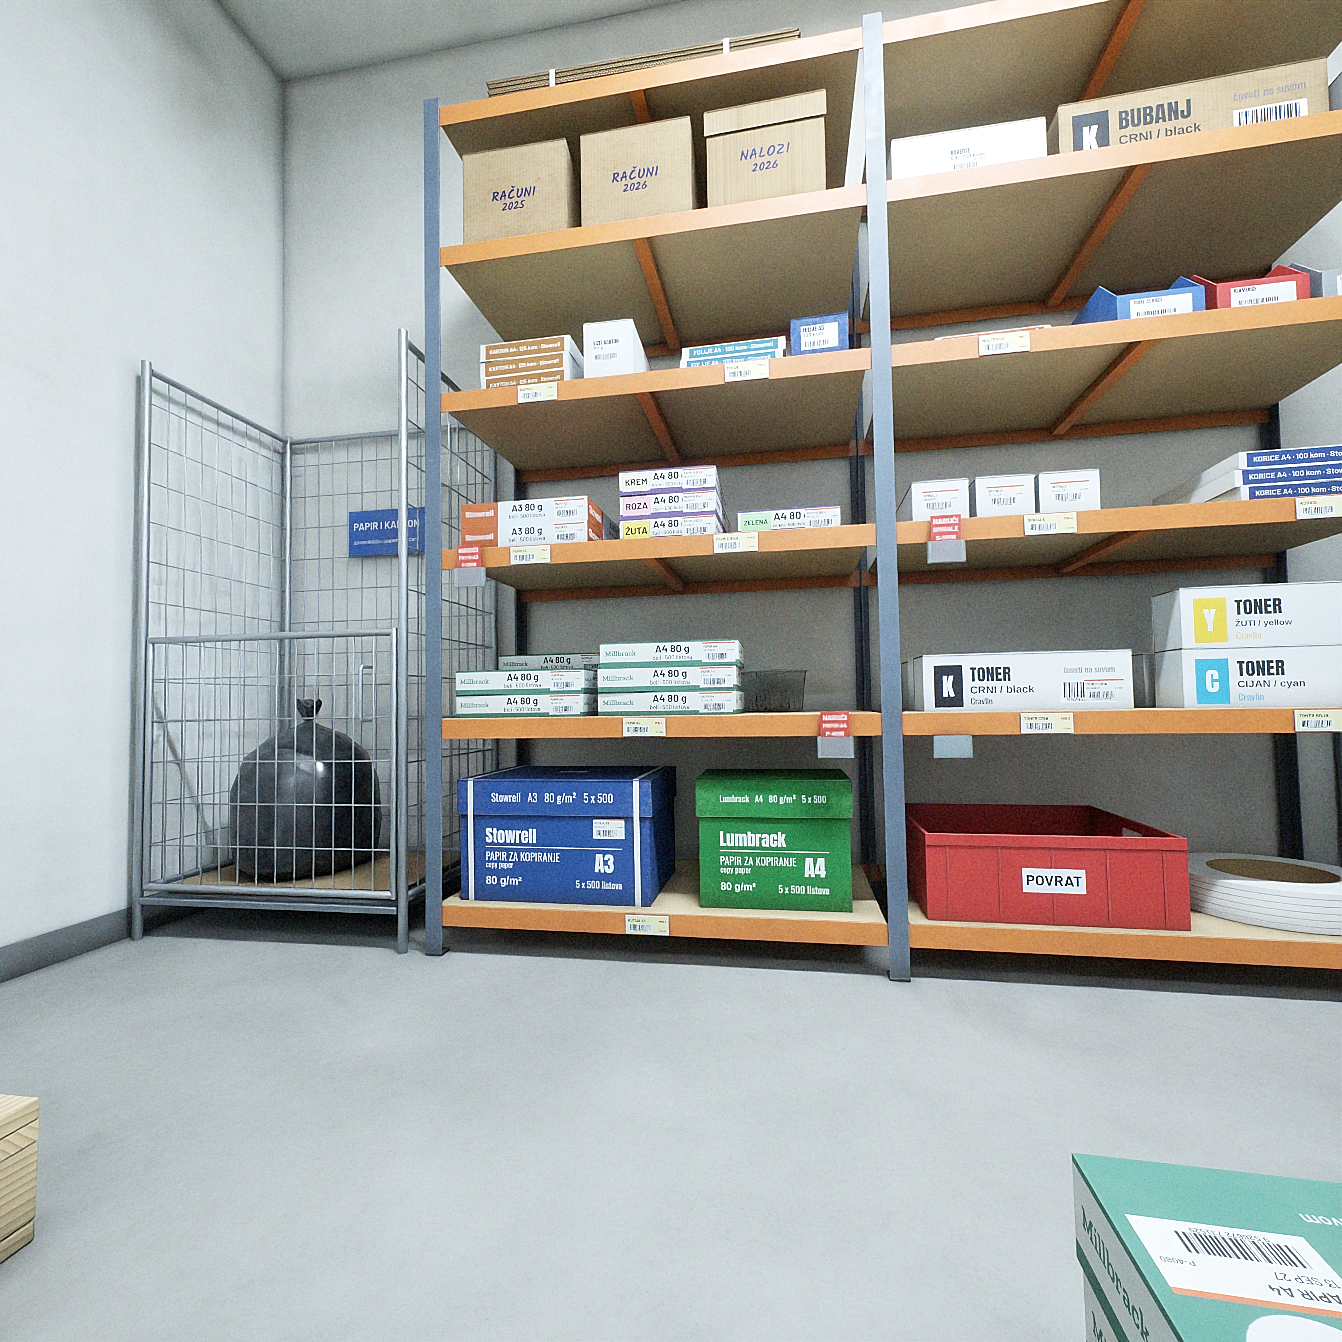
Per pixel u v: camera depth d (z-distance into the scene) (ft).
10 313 4.691
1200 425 5.543
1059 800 5.676
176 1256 2.224
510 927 4.754
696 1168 2.588
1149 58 4.789
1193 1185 1.095
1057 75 4.901
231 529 6.313
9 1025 3.897
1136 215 4.811
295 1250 2.236
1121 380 4.922
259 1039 3.665
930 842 4.349
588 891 4.799
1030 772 5.725
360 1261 2.186
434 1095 3.104
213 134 6.410
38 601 4.811
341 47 6.959
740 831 4.662
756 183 4.768
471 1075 3.265
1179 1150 2.657
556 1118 2.914
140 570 5.418
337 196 7.158
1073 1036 3.552
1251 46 4.723
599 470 6.456
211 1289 2.095
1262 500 4.018
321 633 5.112
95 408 5.242
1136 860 4.141
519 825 4.914
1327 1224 1.014
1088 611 5.693
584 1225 2.317
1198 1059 3.316
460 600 6.728
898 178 4.665
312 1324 1.969
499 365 5.036
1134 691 4.800
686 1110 2.955
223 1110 3.023
